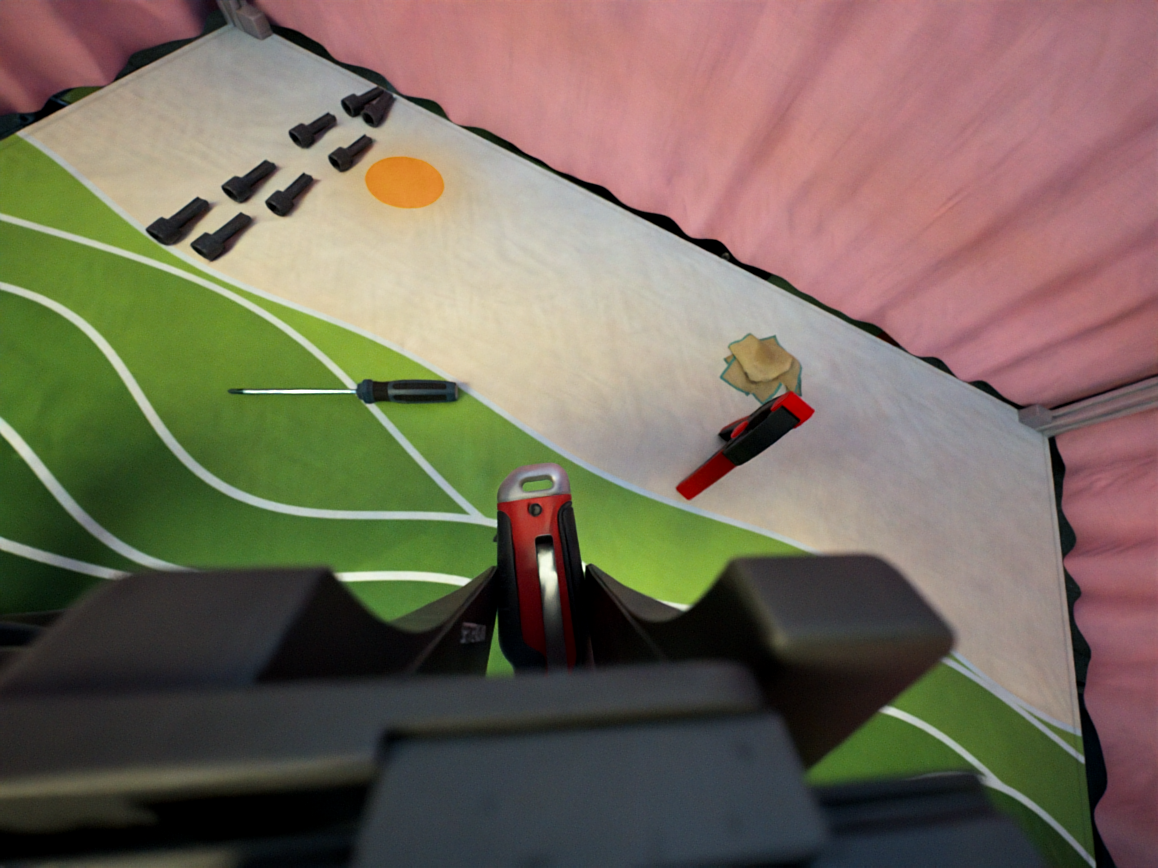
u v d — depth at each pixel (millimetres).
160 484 372
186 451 387
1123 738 459
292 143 551
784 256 626
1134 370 557
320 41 632
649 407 515
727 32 439
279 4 608
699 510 477
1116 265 474
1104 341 548
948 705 453
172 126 520
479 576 123
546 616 130
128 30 536
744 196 588
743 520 484
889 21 387
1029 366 621
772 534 486
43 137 476
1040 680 489
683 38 452
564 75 522
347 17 579
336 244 507
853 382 608
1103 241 447
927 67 396
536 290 546
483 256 548
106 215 457
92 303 418
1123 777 451
